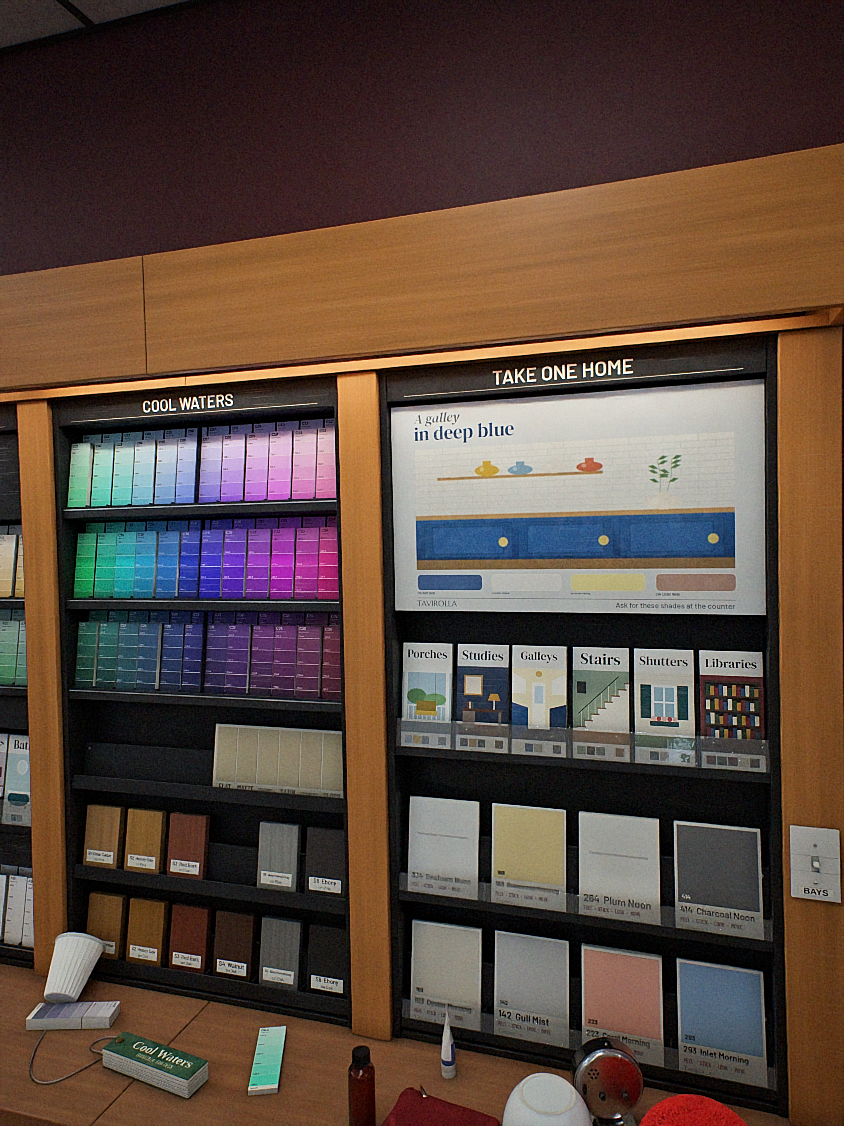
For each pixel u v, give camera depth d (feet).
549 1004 4.701
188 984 5.369
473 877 4.787
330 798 4.999
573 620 4.744
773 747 4.144
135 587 5.451
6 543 5.863
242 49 5.727
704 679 4.372
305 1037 4.907
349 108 5.485
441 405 4.708
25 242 6.398
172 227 5.965
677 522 4.308
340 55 5.492
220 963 5.356
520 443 4.566
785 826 4.098
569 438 4.476
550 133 5.061
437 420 4.719
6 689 5.786
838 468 3.963
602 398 4.411
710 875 4.387
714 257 3.715
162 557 5.421
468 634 4.954
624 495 4.392
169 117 5.938
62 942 5.395
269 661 5.200
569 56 5.009
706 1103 3.711
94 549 5.633
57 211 6.289
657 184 3.784
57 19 5.978
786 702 4.075
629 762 4.405
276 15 5.634
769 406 4.094
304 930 5.392
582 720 4.591
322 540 5.040
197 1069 4.482
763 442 4.160
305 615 5.239
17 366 5.030
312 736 5.183
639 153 4.895
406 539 4.807
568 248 3.924
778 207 3.624
